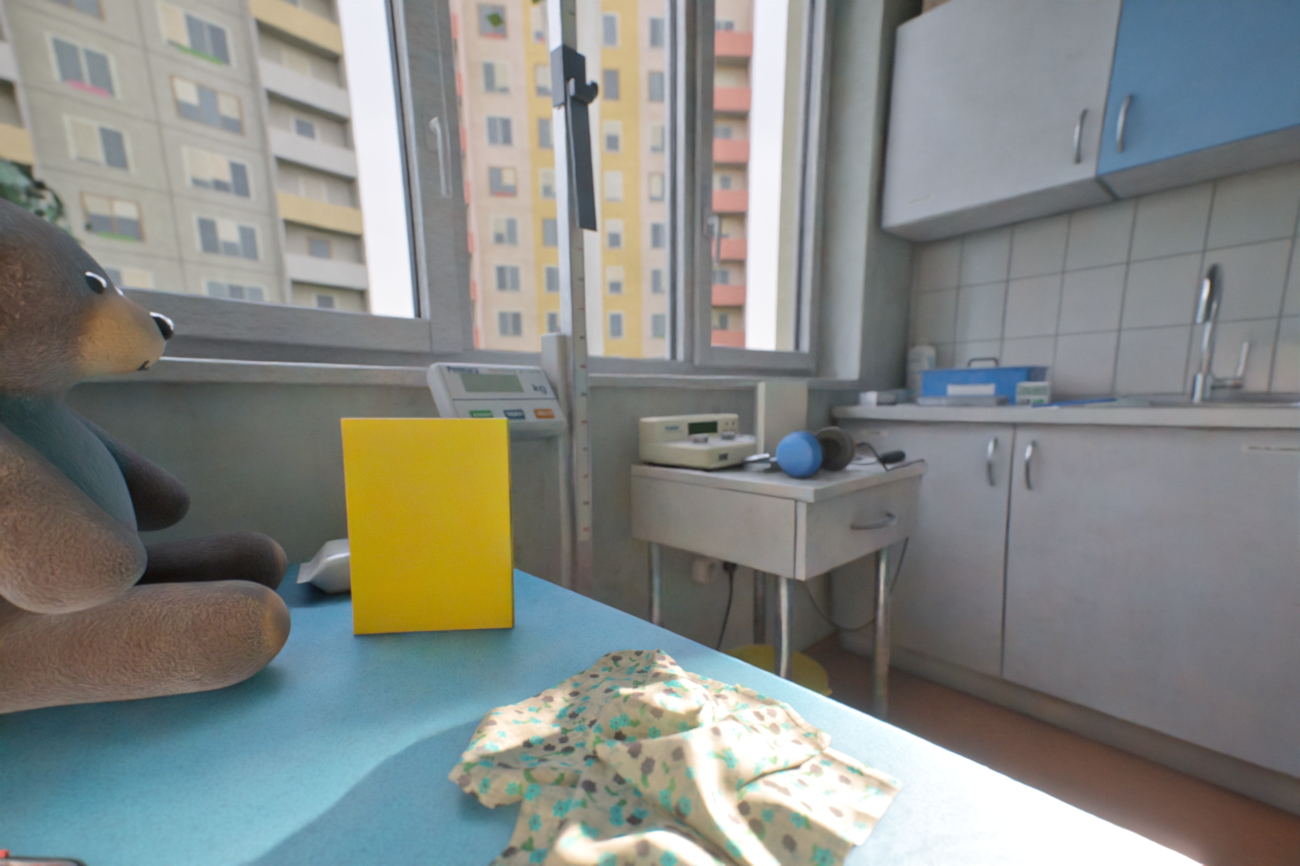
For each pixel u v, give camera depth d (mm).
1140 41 1554
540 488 1143
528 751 375
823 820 307
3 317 429
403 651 530
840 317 2072
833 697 1724
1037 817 333
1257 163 1607
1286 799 1357
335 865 302
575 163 945
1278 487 1267
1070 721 1599
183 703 459
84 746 414
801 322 2071
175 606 456
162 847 322
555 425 959
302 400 852
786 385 1097
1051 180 1684
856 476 1037
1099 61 1607
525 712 421
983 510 1633
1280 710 1300
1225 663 1344
